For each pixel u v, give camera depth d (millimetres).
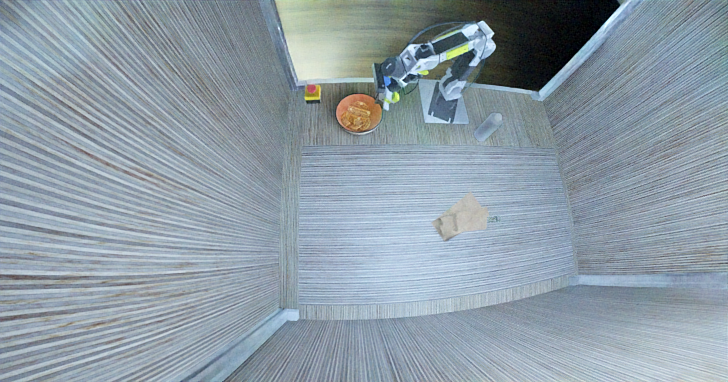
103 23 160
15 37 69
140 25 221
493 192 978
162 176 308
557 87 998
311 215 944
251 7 583
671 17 312
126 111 228
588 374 229
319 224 935
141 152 262
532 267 881
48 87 112
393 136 1048
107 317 172
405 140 1043
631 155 601
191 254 371
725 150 233
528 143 1054
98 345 146
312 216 943
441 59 715
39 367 74
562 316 527
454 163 1014
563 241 910
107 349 157
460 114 1070
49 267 114
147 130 272
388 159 1015
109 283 188
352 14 2266
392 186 981
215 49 435
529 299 804
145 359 210
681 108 362
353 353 523
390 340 604
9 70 71
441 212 952
